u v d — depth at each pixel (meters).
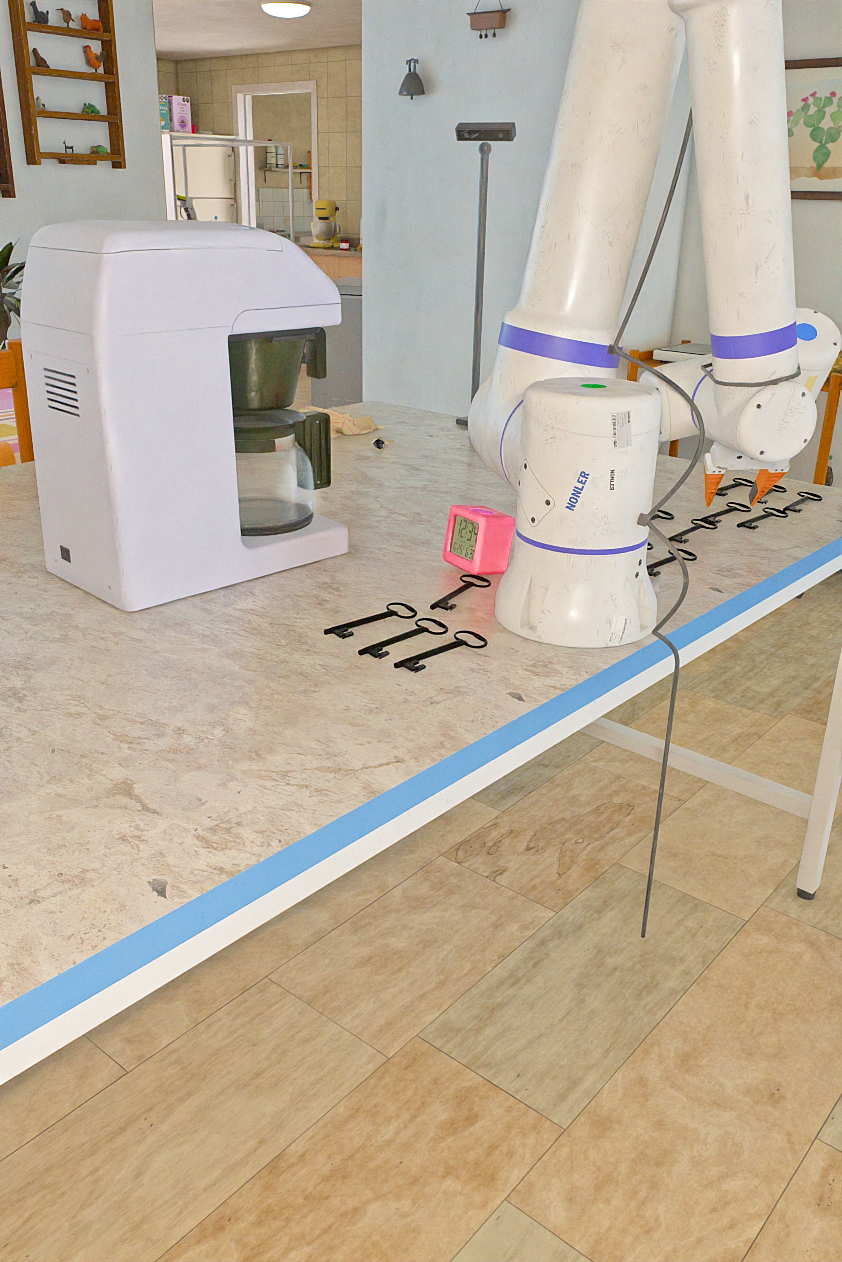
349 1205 1.491
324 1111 1.642
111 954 0.730
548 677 1.146
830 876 2.242
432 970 1.945
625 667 1.206
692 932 2.061
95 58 4.925
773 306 1.191
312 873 0.891
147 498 1.265
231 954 1.974
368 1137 1.599
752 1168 1.562
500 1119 1.635
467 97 4.007
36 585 1.375
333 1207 1.488
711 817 2.446
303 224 11.593
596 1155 1.578
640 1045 1.784
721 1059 1.759
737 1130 1.625
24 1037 0.705
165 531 1.295
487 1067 1.732
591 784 2.571
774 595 1.528
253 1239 1.440
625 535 1.198
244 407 1.412
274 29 7.333
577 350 1.278
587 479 1.162
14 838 0.843
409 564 1.483
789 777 2.623
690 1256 1.430
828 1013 1.864
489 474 1.968
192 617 1.284
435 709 1.069
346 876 2.206
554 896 2.158
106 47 4.976
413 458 2.073
